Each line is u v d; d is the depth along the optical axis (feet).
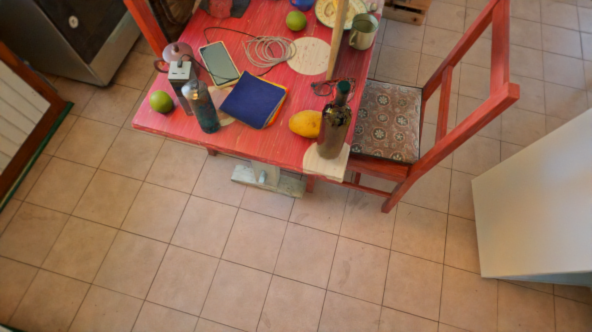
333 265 5.040
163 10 3.503
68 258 4.937
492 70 2.825
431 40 7.032
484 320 4.800
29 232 5.072
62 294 4.731
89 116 5.957
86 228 5.130
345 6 2.851
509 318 4.823
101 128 5.865
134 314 4.661
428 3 6.657
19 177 5.368
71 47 5.176
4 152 4.979
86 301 4.706
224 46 3.541
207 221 5.248
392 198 4.773
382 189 5.585
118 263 4.935
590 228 3.204
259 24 3.747
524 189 4.194
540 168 3.947
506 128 6.183
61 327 4.559
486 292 4.961
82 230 5.115
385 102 4.254
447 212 5.460
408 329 4.713
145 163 5.619
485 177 5.105
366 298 4.863
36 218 5.165
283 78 3.445
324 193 5.517
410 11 7.044
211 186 5.493
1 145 4.906
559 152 3.677
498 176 4.771
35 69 6.338
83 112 5.986
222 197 5.421
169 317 4.661
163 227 5.182
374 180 5.648
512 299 4.934
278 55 3.570
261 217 5.307
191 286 4.841
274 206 5.391
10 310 4.622
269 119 3.166
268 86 3.316
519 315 4.845
